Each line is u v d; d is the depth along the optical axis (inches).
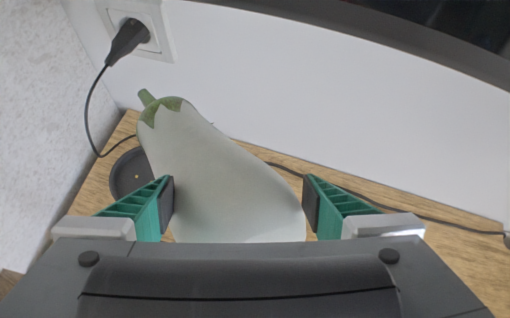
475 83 8.64
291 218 6.33
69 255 3.12
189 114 8.49
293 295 1.99
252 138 17.15
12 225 12.99
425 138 11.95
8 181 12.22
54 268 2.87
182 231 6.45
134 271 2.16
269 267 2.26
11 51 10.40
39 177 14.21
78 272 2.85
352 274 2.13
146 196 5.79
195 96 15.47
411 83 9.88
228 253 3.31
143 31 11.74
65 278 2.73
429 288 2.56
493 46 3.26
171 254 3.27
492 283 13.34
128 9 10.96
